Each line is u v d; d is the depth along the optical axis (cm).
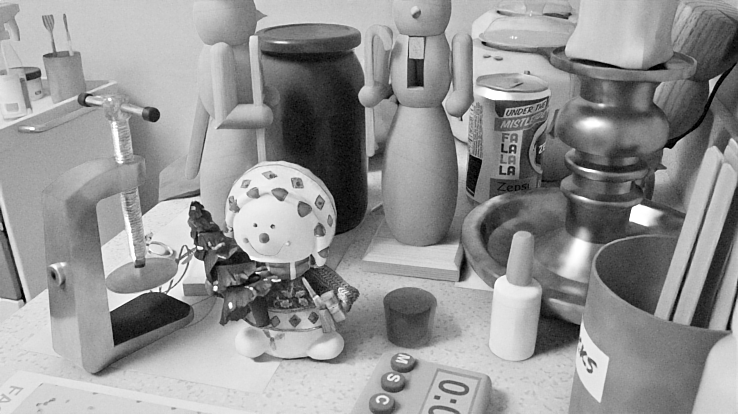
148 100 137.9
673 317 29.9
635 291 33.8
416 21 41.7
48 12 135.1
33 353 39.0
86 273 35.2
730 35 45.6
